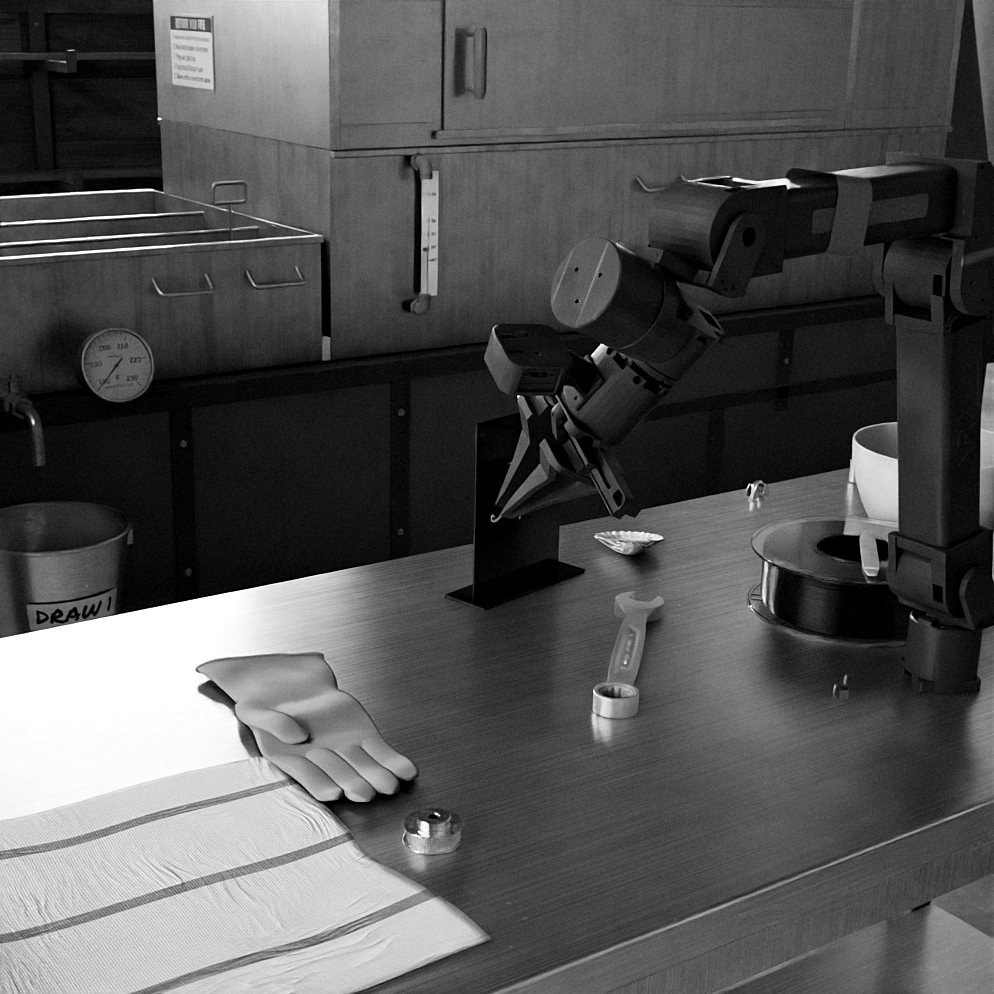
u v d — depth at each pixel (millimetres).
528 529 1580
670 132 3348
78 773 1191
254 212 3208
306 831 1113
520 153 3156
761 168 3527
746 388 3662
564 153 3216
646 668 1399
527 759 1228
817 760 1237
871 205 1132
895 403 3970
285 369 2986
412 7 2927
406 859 1083
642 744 1257
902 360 1264
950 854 1276
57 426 2750
